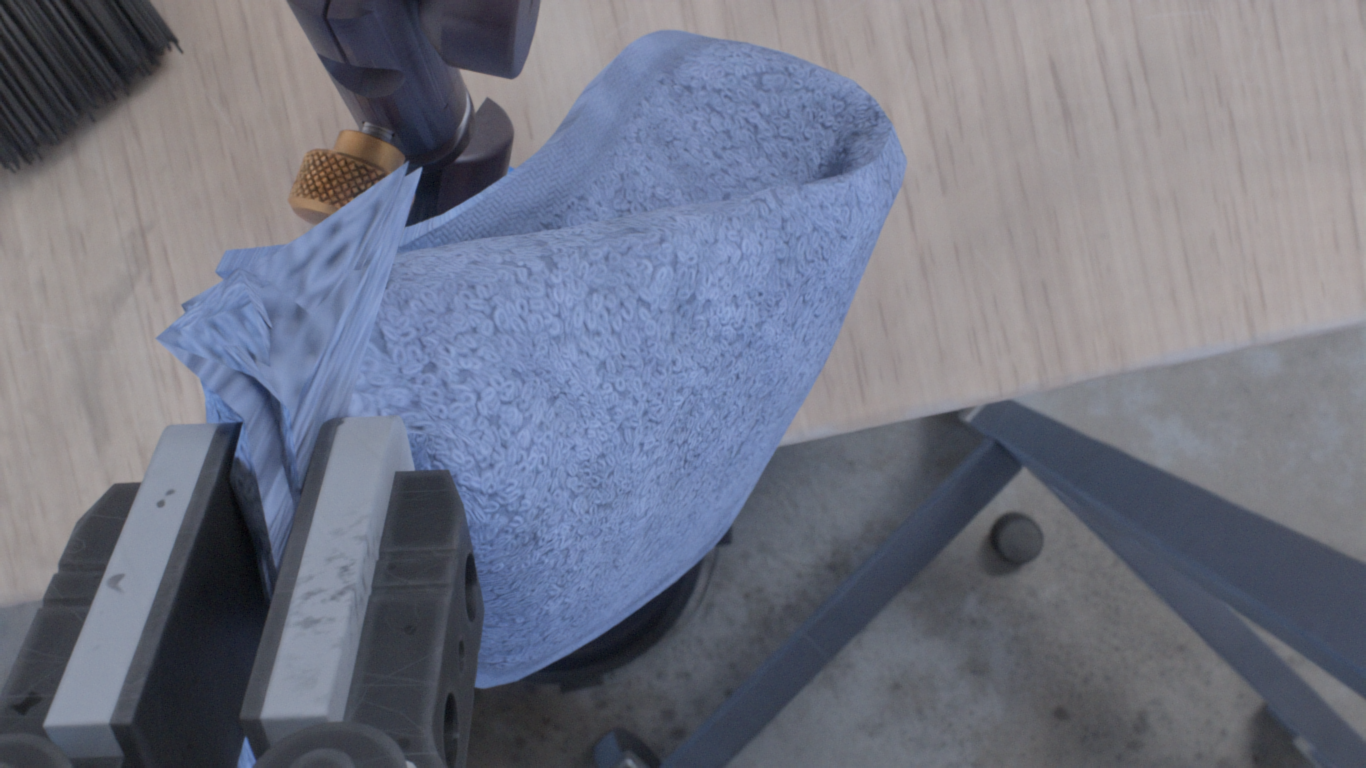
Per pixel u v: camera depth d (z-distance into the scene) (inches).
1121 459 29.03
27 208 12.20
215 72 12.05
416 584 4.86
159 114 12.10
